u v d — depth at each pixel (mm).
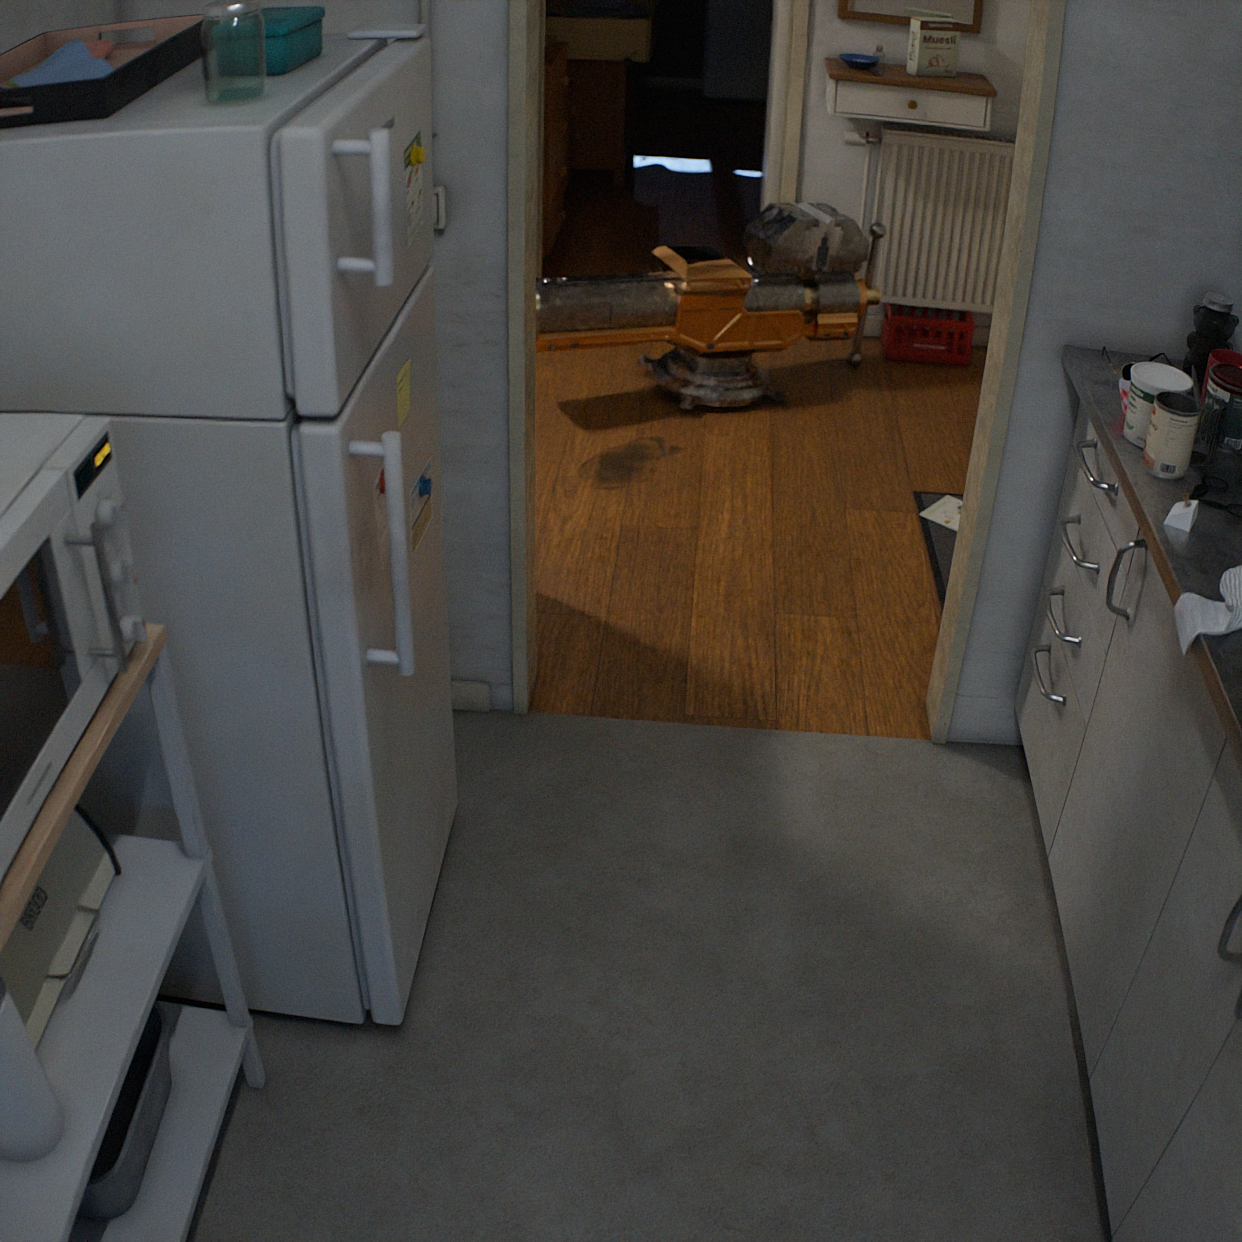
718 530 3506
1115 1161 1756
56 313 1474
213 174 1373
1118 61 2034
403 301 1806
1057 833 2318
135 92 1481
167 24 1733
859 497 3675
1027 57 2154
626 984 2268
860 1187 1930
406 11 2094
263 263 1428
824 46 4087
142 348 1494
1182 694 1746
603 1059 2133
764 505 3620
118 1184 1599
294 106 1435
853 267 4130
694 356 4080
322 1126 1990
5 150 1362
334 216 1430
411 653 1751
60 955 1537
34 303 1468
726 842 2565
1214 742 1611
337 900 1962
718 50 7312
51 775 1305
